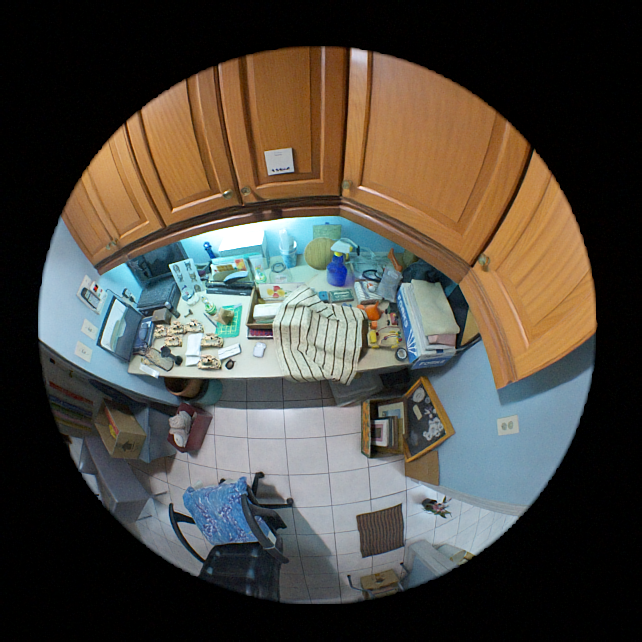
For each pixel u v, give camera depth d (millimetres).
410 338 787
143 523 562
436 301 729
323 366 765
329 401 1477
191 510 554
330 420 1405
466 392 727
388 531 870
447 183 269
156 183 319
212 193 428
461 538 600
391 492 1081
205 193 419
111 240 403
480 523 635
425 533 785
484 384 607
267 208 525
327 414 1428
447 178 260
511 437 378
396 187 364
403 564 568
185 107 147
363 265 1053
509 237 222
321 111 256
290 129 296
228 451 1253
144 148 194
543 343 169
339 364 771
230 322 884
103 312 573
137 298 871
